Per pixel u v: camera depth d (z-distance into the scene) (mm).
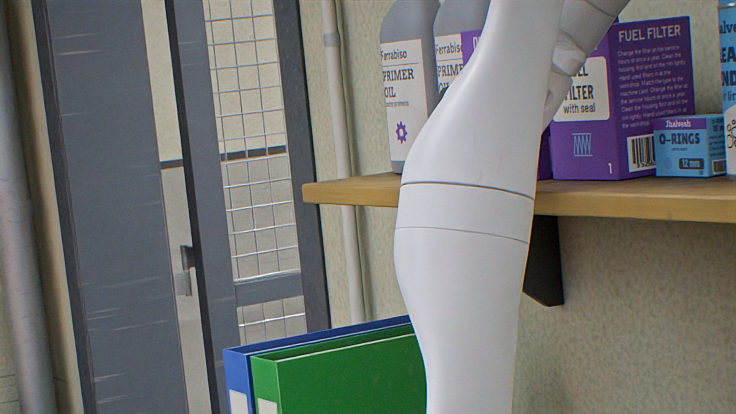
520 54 1082
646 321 1743
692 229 1652
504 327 1091
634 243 1738
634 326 1762
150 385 3441
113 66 3327
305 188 1875
